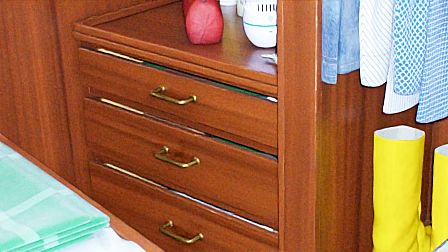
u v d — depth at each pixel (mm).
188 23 2015
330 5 1591
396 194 1849
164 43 2048
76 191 1477
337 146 1838
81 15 2170
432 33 1532
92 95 2223
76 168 2278
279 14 1591
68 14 2138
